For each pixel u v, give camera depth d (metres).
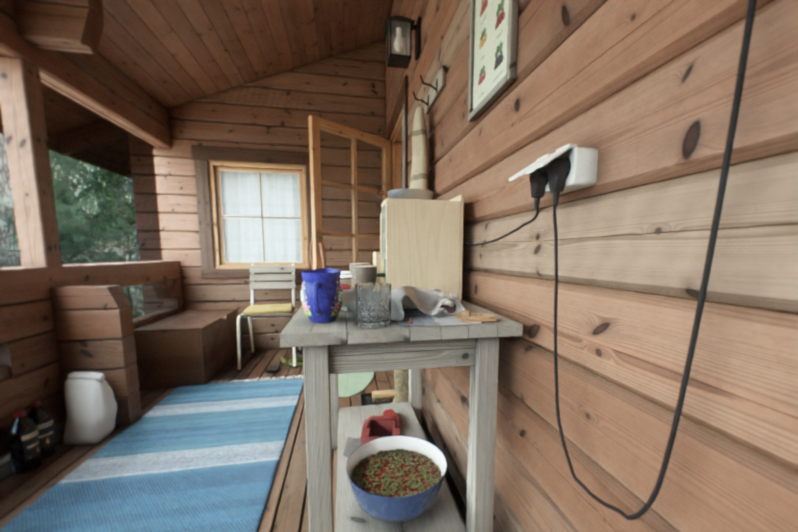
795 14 0.338
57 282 1.811
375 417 1.334
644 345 0.516
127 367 1.897
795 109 0.339
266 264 3.379
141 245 3.096
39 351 1.696
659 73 0.483
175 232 3.144
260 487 1.408
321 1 2.487
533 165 0.653
